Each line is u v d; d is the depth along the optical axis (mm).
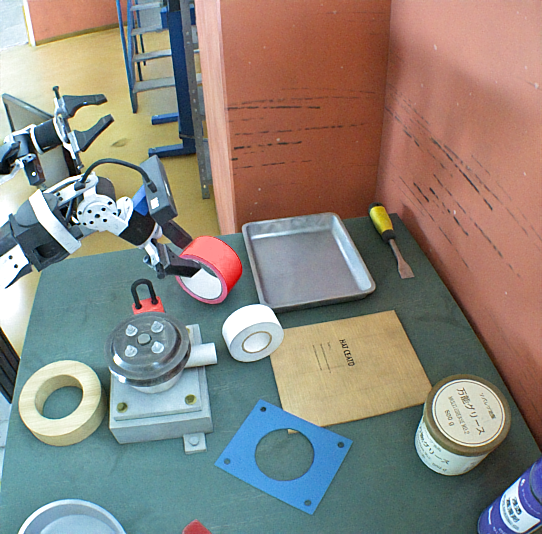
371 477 513
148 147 3046
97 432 572
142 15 6326
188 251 706
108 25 7284
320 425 571
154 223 646
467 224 684
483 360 635
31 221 524
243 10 741
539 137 468
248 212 1048
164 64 4782
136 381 522
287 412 587
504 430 458
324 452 540
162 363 525
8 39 7713
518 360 580
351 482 510
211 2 830
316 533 463
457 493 482
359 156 997
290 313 732
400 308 728
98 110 3750
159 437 560
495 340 640
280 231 885
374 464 526
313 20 773
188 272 717
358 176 1033
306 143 954
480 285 670
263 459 542
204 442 554
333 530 464
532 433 545
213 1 779
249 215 1054
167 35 6182
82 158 3004
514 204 550
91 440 562
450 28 597
